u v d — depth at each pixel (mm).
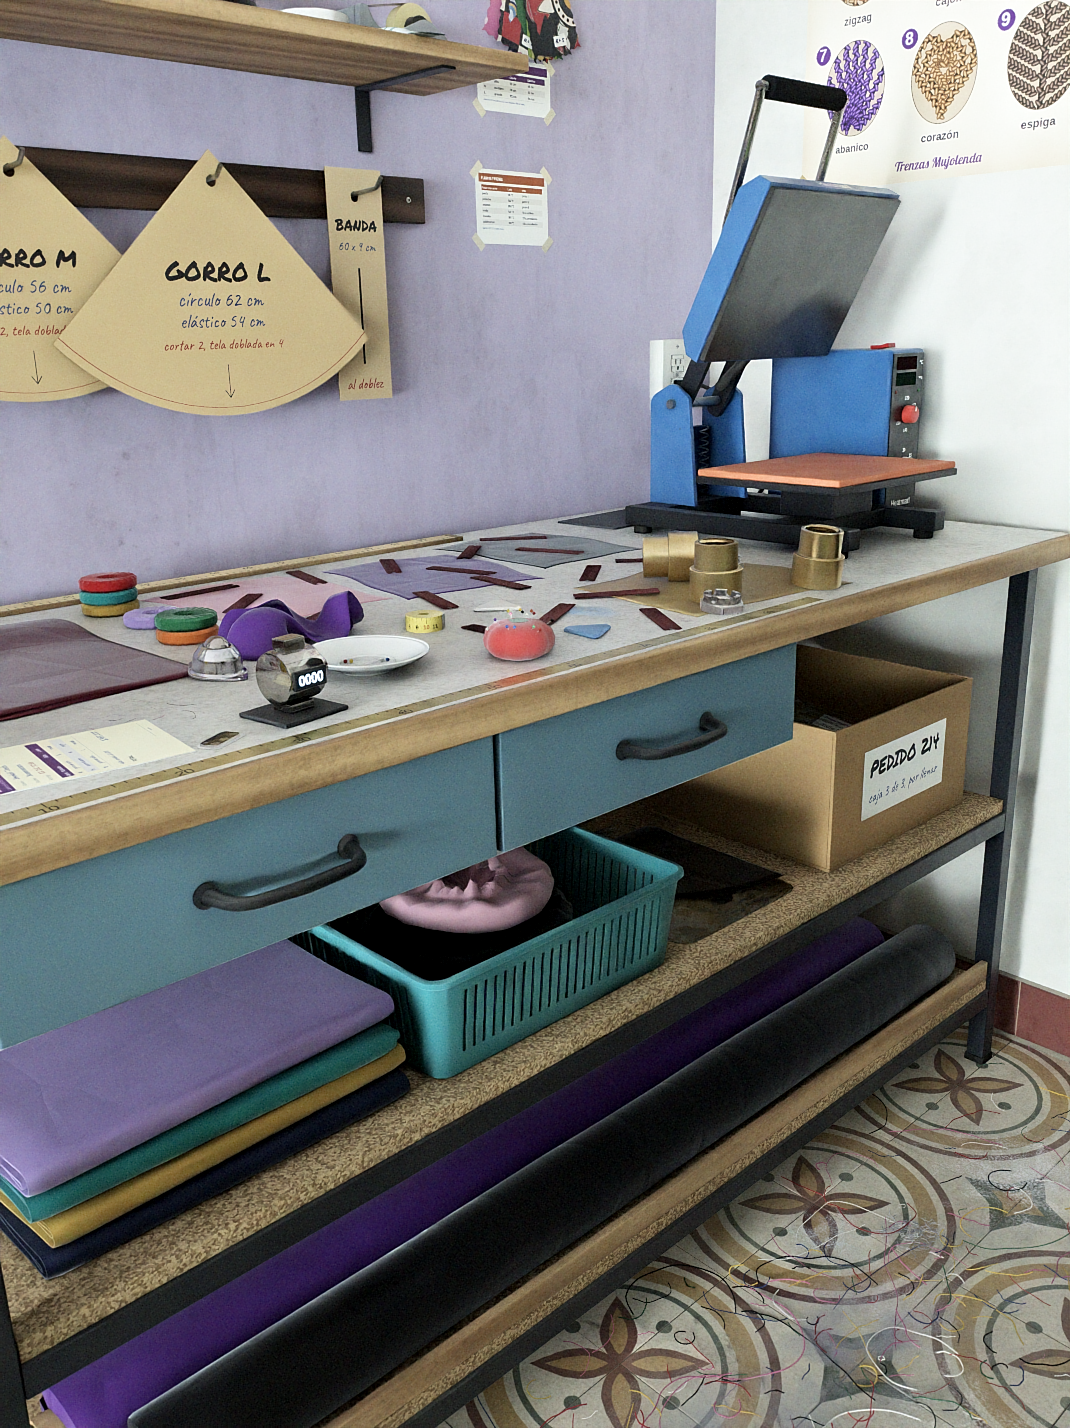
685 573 1492
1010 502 1935
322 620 1298
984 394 1927
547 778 1152
